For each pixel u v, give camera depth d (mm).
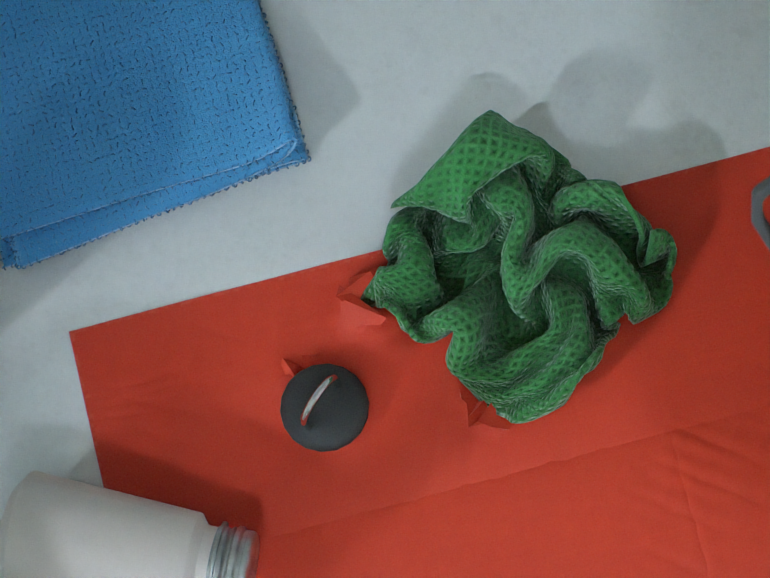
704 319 881
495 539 867
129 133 892
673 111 899
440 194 854
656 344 879
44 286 894
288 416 867
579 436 874
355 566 867
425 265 864
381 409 879
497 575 865
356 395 867
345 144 901
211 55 897
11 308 893
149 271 894
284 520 872
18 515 819
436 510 870
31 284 894
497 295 878
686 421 873
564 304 862
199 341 887
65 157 891
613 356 880
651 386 876
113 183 888
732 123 897
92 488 839
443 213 863
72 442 881
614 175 894
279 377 881
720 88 900
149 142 890
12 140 893
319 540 870
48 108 895
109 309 891
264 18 910
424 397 879
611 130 898
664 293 879
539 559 865
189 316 889
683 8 907
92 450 880
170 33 899
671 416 874
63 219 885
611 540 866
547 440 874
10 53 900
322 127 903
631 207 854
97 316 891
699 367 877
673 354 879
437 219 883
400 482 873
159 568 823
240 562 829
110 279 894
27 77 898
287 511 872
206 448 878
